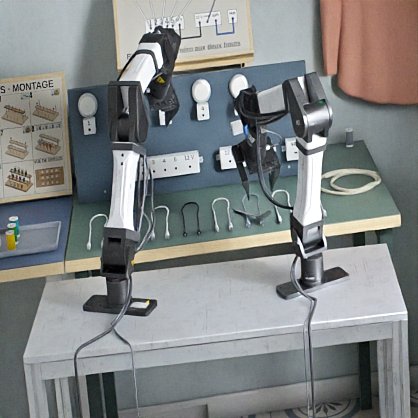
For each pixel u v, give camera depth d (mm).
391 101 4024
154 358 3011
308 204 3125
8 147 3824
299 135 3045
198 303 3170
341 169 3819
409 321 4300
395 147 4133
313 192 3118
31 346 3028
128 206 3166
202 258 4133
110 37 3905
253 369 4261
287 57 4003
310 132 3034
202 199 3711
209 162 3779
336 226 3464
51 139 3840
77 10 3869
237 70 3720
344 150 4004
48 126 3845
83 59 3910
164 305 3175
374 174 3761
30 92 3855
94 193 3752
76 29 3883
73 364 2997
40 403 3014
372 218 3474
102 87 3674
